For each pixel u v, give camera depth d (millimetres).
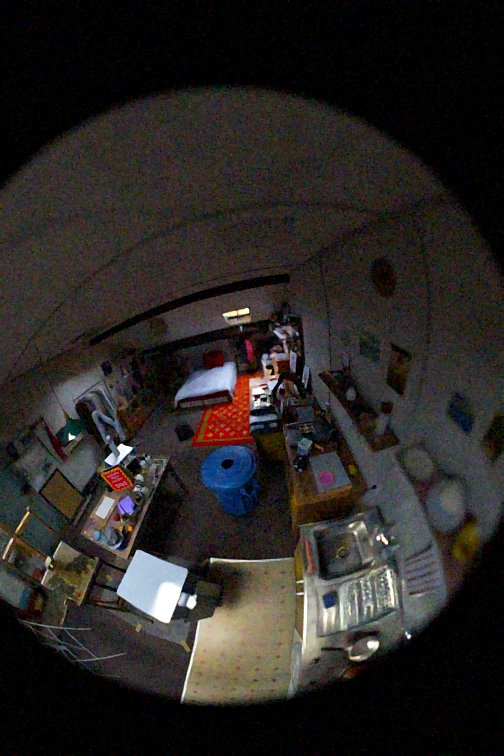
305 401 2299
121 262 599
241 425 3438
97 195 149
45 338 1012
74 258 351
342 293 1002
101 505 1396
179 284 1598
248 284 2427
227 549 1472
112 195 177
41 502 1444
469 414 167
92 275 565
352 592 351
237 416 3742
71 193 93
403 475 388
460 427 210
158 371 6087
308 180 219
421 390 449
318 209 393
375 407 880
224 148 118
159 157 113
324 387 1903
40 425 1860
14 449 1211
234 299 3044
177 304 2702
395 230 273
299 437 1609
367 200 221
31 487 1360
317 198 313
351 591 352
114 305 1378
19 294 270
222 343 5652
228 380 4571
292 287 2289
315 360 2084
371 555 493
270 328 4215
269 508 1828
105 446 3337
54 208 98
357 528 740
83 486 2462
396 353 601
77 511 2017
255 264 1439
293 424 1773
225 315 4108
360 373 1035
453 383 251
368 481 937
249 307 3496
